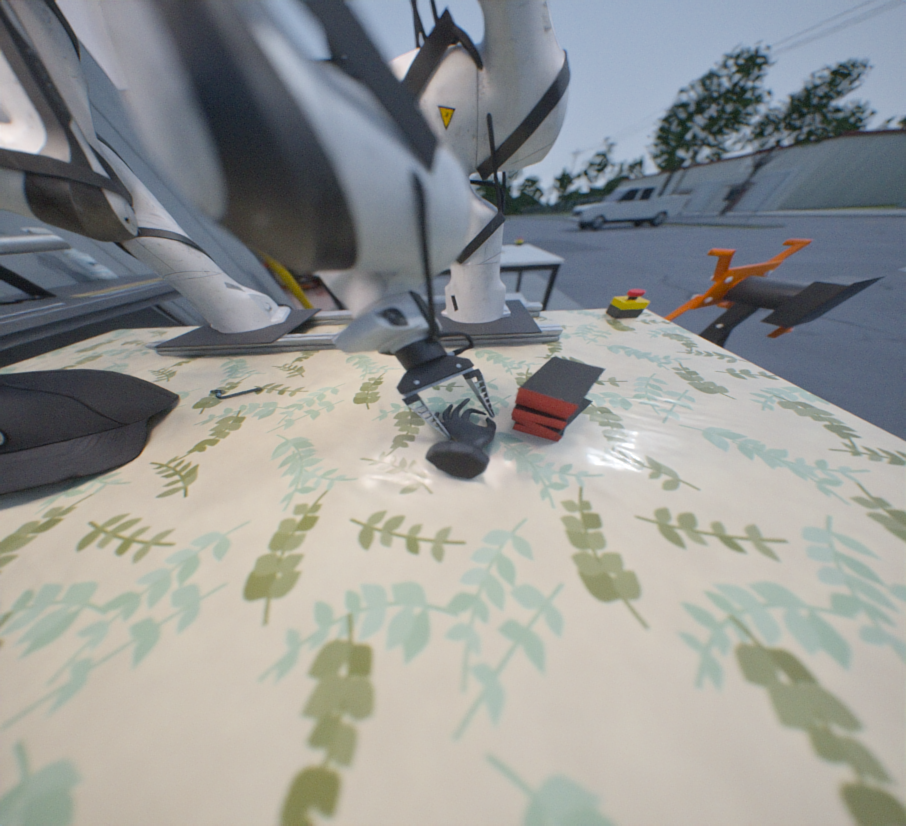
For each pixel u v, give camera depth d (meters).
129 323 1.265
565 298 3.088
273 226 0.100
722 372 0.391
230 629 0.168
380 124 0.102
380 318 0.168
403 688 0.143
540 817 0.111
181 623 0.172
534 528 0.212
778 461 0.254
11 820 0.116
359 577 0.189
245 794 0.119
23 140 0.199
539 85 0.245
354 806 0.115
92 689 0.149
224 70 0.067
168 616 0.175
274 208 0.093
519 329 0.474
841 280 0.626
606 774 0.118
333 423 0.335
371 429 0.322
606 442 0.286
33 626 0.174
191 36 0.063
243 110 0.072
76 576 0.199
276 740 0.131
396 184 0.114
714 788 0.114
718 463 0.256
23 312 0.678
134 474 0.280
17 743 0.134
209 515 0.236
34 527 0.234
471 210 0.340
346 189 0.100
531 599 0.173
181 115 0.072
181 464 0.289
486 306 0.486
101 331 1.166
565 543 0.201
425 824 0.111
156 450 0.310
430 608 0.172
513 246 2.205
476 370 0.282
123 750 0.130
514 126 0.271
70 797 0.120
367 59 0.086
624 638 0.155
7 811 0.118
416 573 0.189
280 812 0.115
